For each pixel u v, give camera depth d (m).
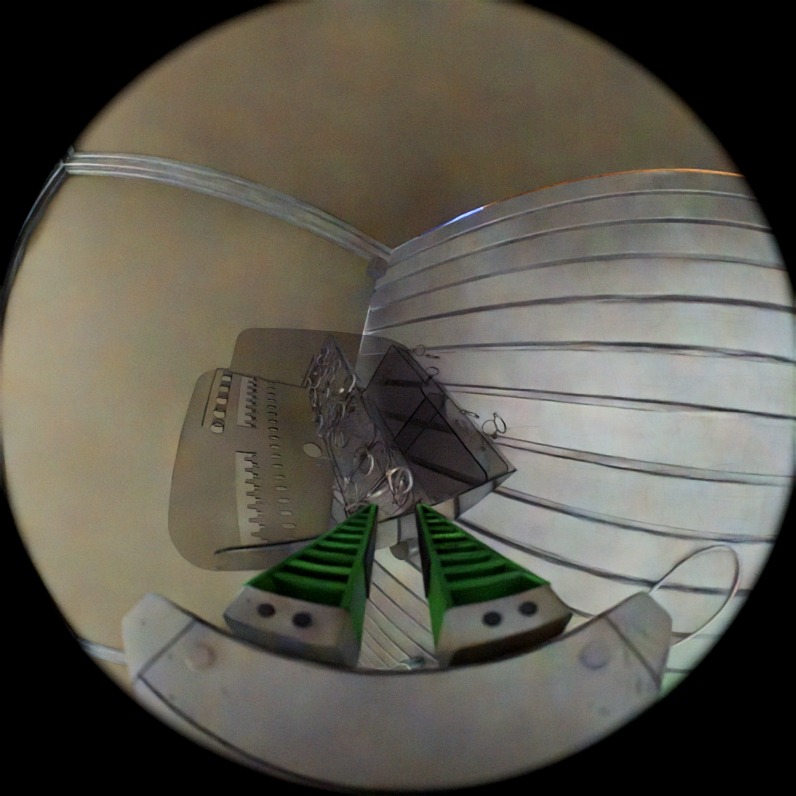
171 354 0.261
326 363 0.286
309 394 0.311
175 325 0.260
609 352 0.158
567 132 0.104
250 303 0.349
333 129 0.178
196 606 0.230
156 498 0.232
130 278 0.178
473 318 0.295
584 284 0.181
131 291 0.186
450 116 0.144
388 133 0.187
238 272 0.323
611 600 0.087
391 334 0.431
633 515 0.109
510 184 0.236
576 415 0.178
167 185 0.166
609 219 0.145
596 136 0.084
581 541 0.140
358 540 0.075
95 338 0.145
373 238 0.461
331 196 0.331
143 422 0.227
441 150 0.207
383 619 0.291
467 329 0.300
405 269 0.440
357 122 0.167
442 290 0.349
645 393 0.125
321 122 0.162
